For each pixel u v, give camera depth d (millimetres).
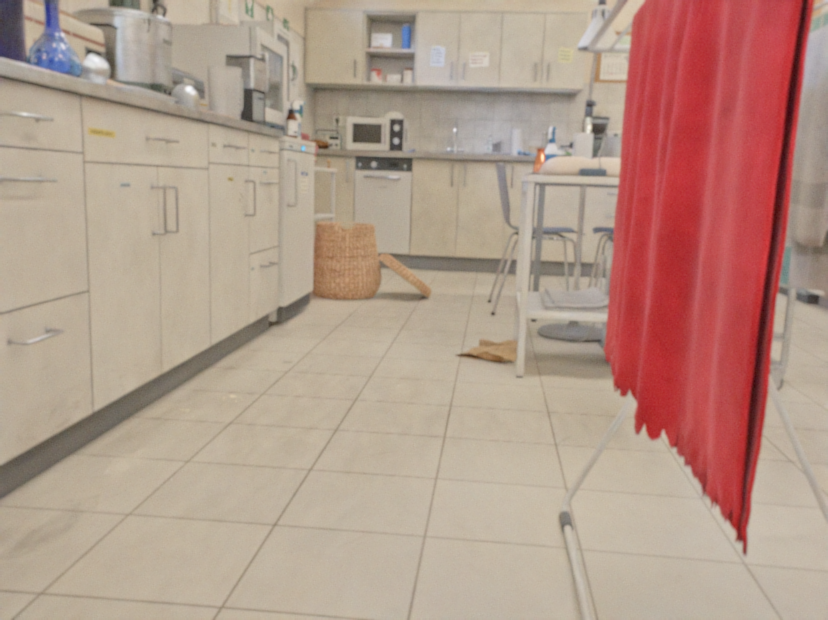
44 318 1659
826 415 2446
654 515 1647
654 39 977
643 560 1447
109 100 1896
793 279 1377
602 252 4200
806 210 1262
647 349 843
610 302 1280
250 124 2897
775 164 568
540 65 5882
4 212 1509
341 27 5985
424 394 2510
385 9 5930
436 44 5934
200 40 3377
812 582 1396
